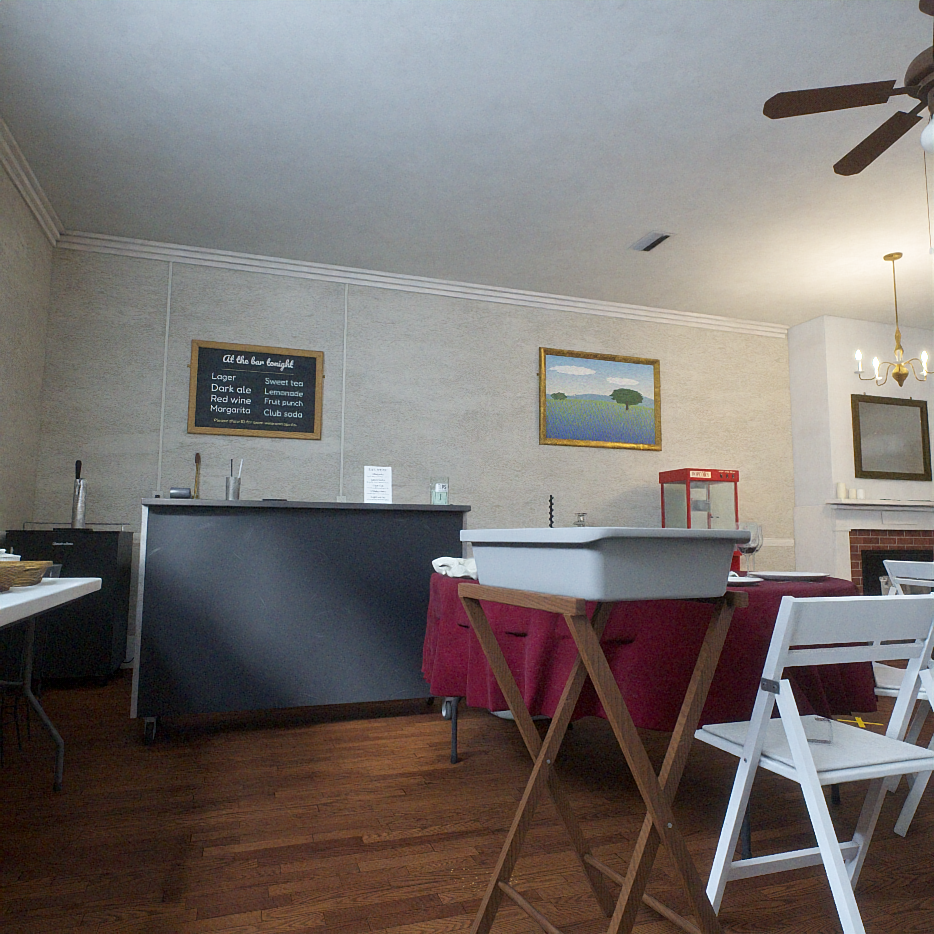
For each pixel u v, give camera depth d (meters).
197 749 2.916
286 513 3.187
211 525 3.077
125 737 3.084
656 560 1.240
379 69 3.142
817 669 1.980
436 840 2.050
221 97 3.349
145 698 2.925
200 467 5.004
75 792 2.416
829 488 6.345
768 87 3.249
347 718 3.435
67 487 4.715
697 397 6.482
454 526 3.444
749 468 6.595
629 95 3.314
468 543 5.594
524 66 3.115
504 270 5.477
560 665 1.967
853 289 5.839
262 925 1.594
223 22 2.861
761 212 4.483
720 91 3.280
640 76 3.178
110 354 4.885
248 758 2.801
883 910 1.676
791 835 2.101
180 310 5.067
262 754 2.854
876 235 4.808
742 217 4.554
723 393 6.584
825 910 1.675
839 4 2.744
